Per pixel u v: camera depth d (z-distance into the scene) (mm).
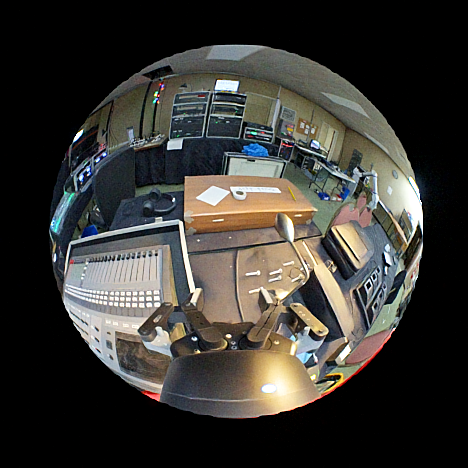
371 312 357
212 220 632
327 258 681
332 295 378
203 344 69
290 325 112
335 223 956
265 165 2259
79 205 690
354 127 2423
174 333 221
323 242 727
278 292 508
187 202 638
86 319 112
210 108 1549
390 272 644
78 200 678
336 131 3459
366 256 558
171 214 730
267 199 749
